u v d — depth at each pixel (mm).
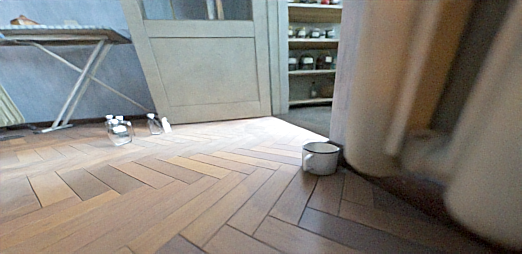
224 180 398
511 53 83
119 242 243
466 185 97
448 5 135
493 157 85
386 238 225
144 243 239
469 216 98
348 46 360
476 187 92
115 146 740
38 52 1273
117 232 262
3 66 1260
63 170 513
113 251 230
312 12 1398
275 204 304
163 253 222
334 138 460
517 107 75
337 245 219
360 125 160
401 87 134
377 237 227
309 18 1516
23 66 1285
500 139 82
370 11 131
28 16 1190
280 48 1150
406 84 130
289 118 1133
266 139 711
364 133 159
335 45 1602
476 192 93
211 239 239
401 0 114
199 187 374
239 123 1102
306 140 663
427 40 114
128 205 327
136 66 1444
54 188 408
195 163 506
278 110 1332
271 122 1072
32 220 301
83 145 788
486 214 90
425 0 110
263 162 484
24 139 1004
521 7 78
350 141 176
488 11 137
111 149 699
